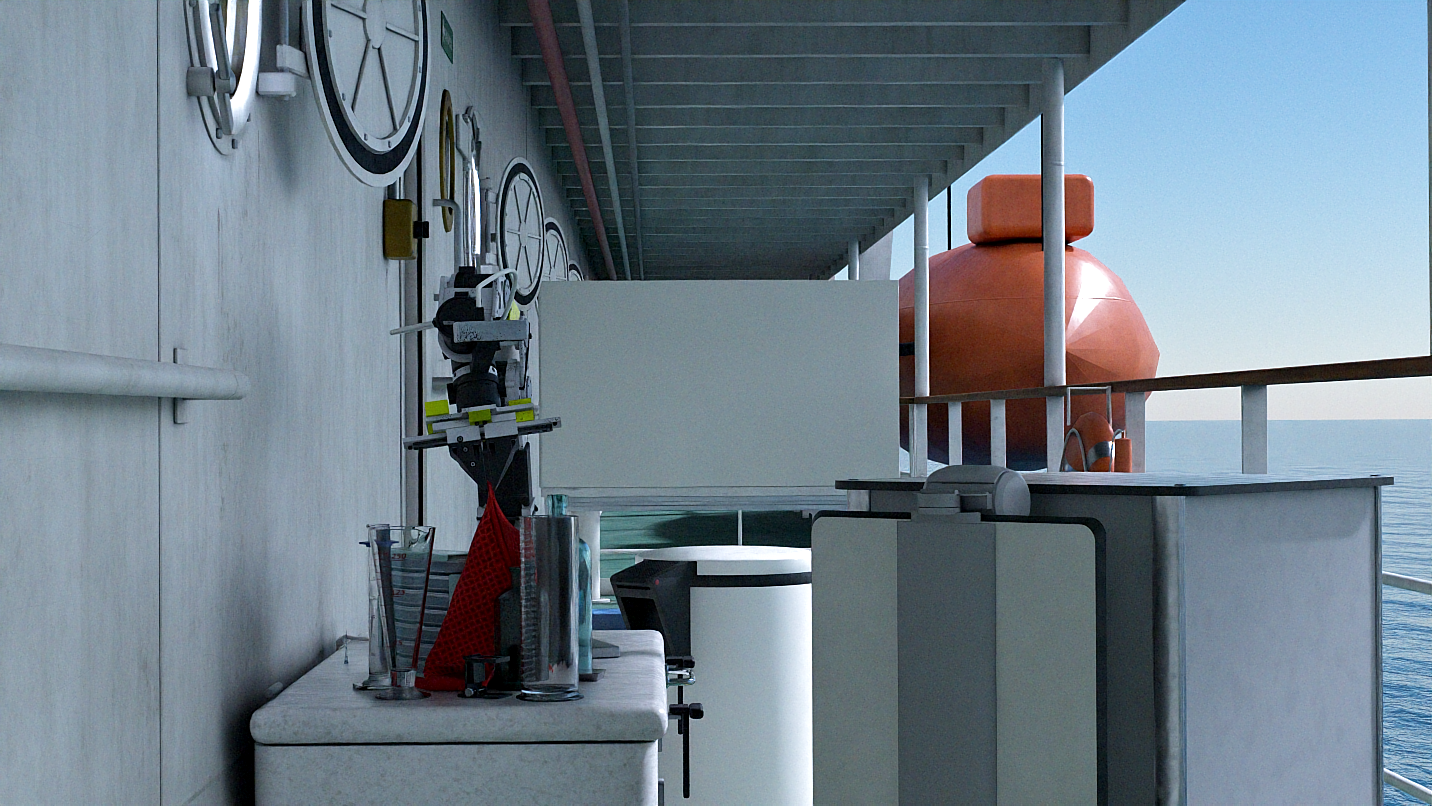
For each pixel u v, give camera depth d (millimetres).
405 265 4808
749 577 4251
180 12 2545
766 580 4261
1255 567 2362
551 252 9241
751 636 4251
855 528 2381
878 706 2361
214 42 2548
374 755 2779
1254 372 5516
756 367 7470
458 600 2991
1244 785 2341
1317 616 2459
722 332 7467
